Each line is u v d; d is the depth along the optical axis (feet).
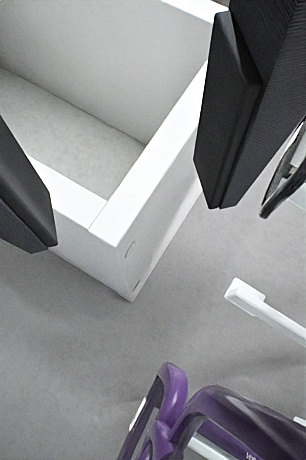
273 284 1.275
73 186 0.679
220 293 1.266
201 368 1.190
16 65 1.471
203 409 0.211
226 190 0.203
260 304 0.510
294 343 1.213
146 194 0.670
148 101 1.185
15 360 1.202
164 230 1.049
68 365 1.196
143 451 0.298
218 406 0.196
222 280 1.280
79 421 1.144
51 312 1.250
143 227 0.761
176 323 1.235
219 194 0.207
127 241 0.695
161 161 0.691
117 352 1.207
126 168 1.401
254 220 1.351
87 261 1.013
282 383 1.174
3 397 1.167
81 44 1.129
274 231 1.337
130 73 1.116
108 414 1.150
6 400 1.164
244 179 0.193
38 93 1.513
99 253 0.776
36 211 0.186
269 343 1.213
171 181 0.773
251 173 0.188
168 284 1.277
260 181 1.401
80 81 1.310
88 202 0.669
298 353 1.203
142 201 0.665
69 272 1.293
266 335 1.221
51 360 1.201
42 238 0.206
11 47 1.373
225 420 0.180
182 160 0.762
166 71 1.022
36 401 1.163
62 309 1.253
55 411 1.153
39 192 0.204
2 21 1.257
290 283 1.276
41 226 0.192
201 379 1.180
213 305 1.253
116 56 1.086
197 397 0.238
